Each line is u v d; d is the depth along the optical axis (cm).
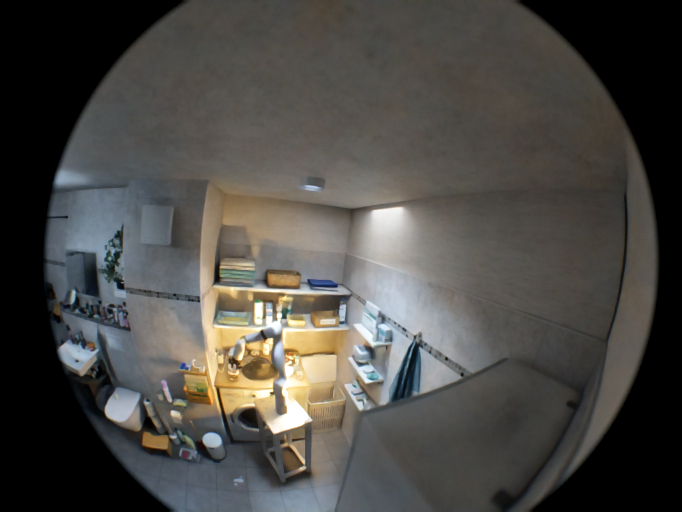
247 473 120.9
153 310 116.2
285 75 29.4
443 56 20.4
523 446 22.0
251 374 169.3
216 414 142.5
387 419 35.8
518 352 62.3
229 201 187.2
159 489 52.1
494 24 10.7
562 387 36.2
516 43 11.9
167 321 121.7
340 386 225.7
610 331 30.5
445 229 109.2
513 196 70.9
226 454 134.0
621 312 19.7
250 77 28.7
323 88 34.0
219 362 168.6
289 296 222.6
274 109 42.3
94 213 105.6
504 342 69.4
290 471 138.1
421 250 126.8
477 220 89.5
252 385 157.1
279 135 58.2
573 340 42.1
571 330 43.7
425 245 123.7
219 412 143.6
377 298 169.0
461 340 90.9
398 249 149.5
